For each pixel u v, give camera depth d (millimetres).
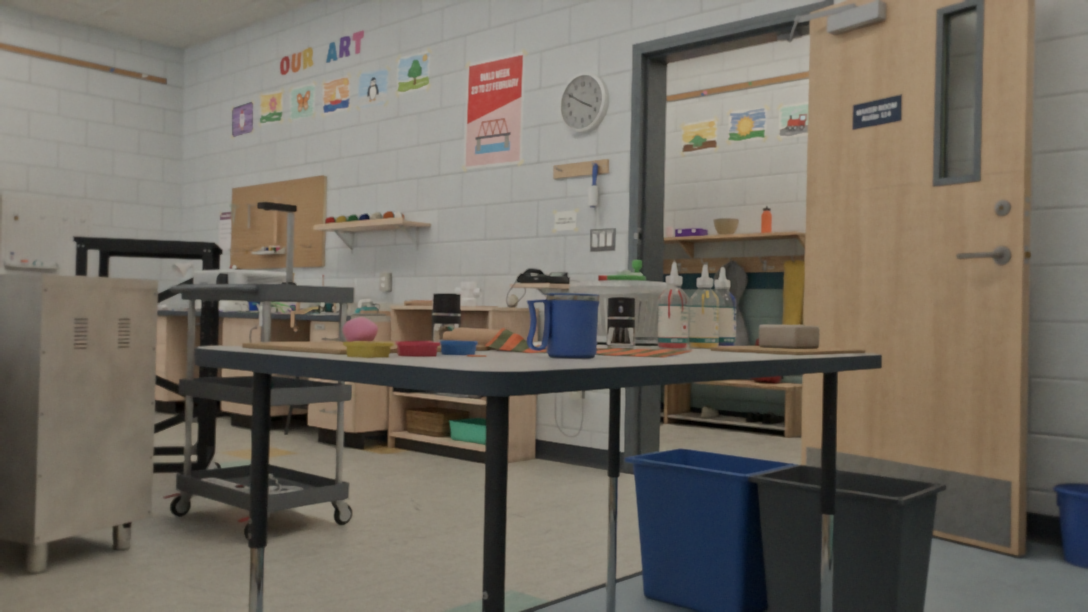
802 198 6217
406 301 5043
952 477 3192
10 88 6599
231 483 3230
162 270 7439
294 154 6440
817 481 2398
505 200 5034
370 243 5837
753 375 1500
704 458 2630
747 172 6503
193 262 7385
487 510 1169
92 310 2697
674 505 2403
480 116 5178
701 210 6751
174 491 3779
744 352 1819
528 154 4924
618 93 4523
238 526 3196
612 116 4545
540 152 4866
